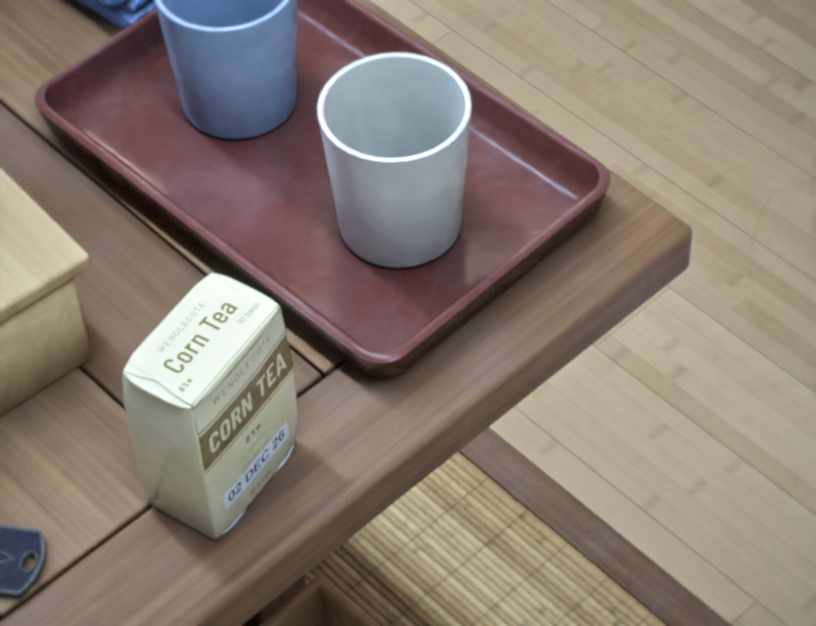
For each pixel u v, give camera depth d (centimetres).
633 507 173.5
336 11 102.4
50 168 98.3
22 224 88.1
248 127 97.5
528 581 169.5
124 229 95.7
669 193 195.7
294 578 86.1
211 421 79.6
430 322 88.7
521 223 94.4
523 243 93.6
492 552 171.3
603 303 92.3
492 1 213.3
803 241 191.3
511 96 204.6
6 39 104.0
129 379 79.3
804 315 185.8
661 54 207.5
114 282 93.7
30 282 86.0
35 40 103.9
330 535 86.3
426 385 89.4
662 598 167.9
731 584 168.5
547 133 95.5
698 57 207.1
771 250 190.8
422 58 90.9
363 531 173.0
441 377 89.6
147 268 94.2
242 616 84.8
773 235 191.9
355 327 90.9
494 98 97.1
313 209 95.4
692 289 188.2
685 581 168.8
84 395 89.7
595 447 177.5
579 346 92.9
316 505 85.6
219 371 79.2
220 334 80.4
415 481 88.9
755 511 172.9
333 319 91.2
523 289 92.6
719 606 167.3
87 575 83.9
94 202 96.9
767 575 169.0
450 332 90.2
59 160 98.6
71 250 87.0
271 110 97.4
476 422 89.9
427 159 87.4
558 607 167.8
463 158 89.9
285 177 96.7
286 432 85.9
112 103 100.2
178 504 84.1
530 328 91.1
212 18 99.4
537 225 94.3
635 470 175.9
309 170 96.9
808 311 186.1
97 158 96.2
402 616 167.7
